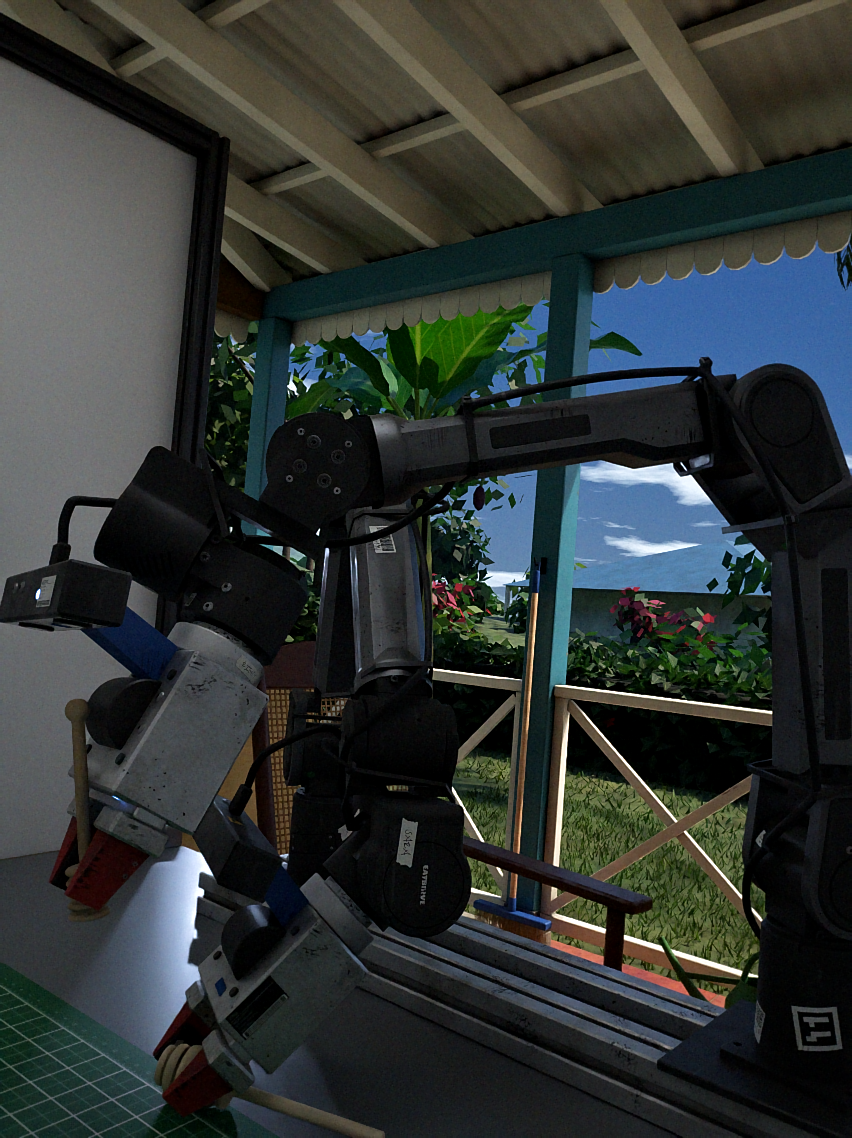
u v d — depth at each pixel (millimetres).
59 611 401
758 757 6751
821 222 2841
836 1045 538
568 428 533
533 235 3389
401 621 652
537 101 2905
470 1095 590
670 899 3950
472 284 3654
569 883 1786
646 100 2917
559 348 3266
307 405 8881
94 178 1068
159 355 1142
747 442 533
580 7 2560
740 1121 537
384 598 661
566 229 3301
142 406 1126
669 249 3155
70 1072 576
